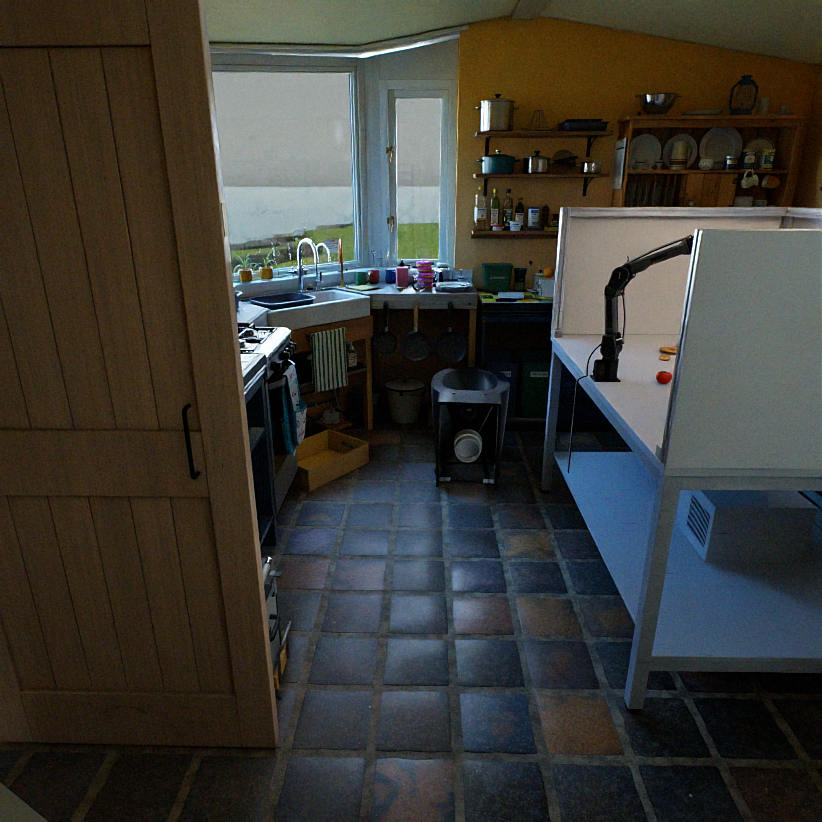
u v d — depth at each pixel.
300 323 3.619
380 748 1.861
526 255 4.368
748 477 1.678
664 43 3.889
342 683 2.104
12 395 1.487
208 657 1.752
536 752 1.848
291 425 2.945
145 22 1.194
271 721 1.815
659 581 1.801
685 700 2.035
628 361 2.651
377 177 4.327
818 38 3.405
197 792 1.728
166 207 1.324
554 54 3.927
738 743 1.875
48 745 1.876
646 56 3.916
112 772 1.787
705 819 1.651
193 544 1.621
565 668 2.167
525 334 4.547
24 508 1.597
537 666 2.176
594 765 1.808
